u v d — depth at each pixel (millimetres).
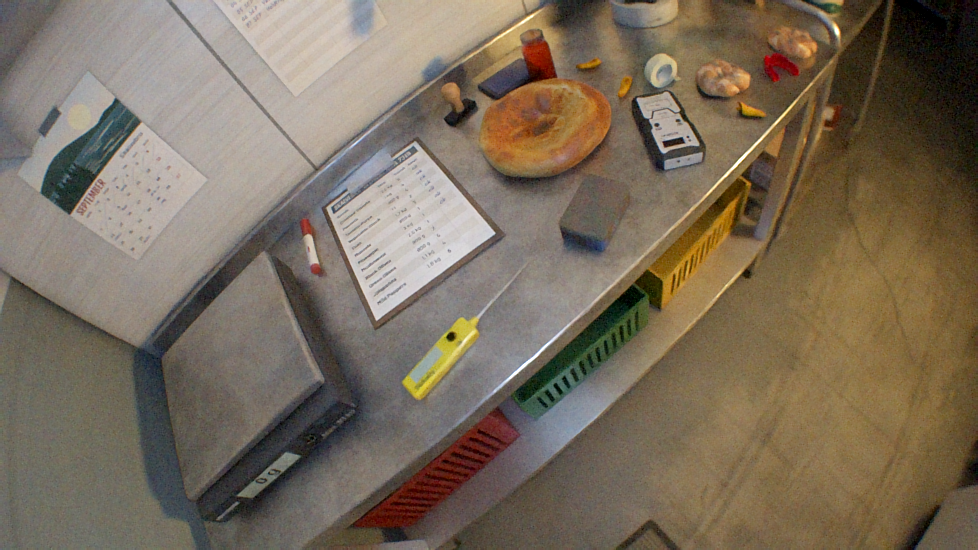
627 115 625
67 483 389
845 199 1246
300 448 505
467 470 1010
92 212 528
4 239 423
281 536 493
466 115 757
